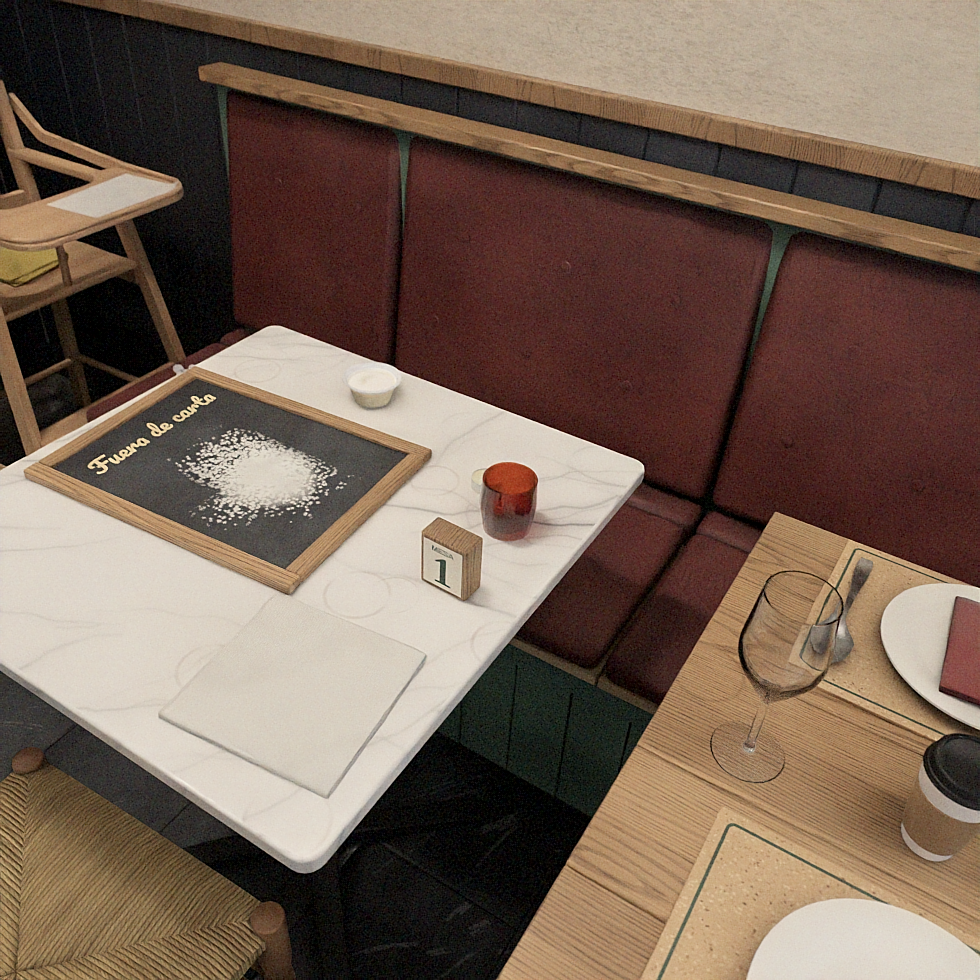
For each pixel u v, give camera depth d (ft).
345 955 4.460
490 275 5.255
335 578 3.247
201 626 3.031
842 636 3.095
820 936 2.234
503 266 5.186
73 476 3.590
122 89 6.397
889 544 4.656
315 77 5.461
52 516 3.437
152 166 6.635
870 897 2.375
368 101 5.161
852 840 2.520
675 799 2.595
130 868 3.369
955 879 2.443
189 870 3.389
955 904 2.386
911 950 2.223
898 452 4.445
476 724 5.173
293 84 5.371
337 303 5.952
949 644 3.010
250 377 4.308
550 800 5.366
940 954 2.211
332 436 3.901
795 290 4.391
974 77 3.742
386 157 5.302
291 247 5.965
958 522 4.429
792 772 2.689
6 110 6.438
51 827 3.491
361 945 4.639
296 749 2.637
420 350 5.748
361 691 2.825
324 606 3.133
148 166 6.662
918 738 2.813
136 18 5.989
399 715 2.781
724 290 4.573
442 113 5.044
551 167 4.805
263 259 6.139
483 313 5.386
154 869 3.370
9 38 6.765
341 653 2.942
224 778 2.575
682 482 5.142
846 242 4.196
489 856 5.063
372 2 5.047
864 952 2.224
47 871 3.362
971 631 3.058
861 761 2.733
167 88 6.160
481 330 5.443
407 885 4.906
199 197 6.535
